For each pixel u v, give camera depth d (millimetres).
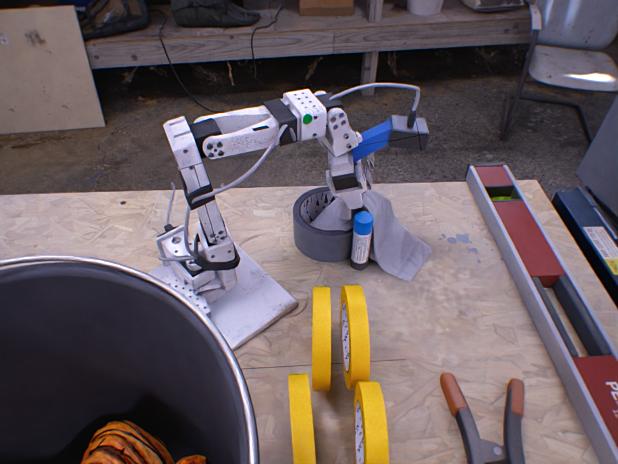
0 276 319
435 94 3016
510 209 725
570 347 547
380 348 585
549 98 2959
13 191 2361
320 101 499
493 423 514
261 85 3139
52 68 2586
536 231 689
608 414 490
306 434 398
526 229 692
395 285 657
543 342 585
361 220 615
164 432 469
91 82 2645
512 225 699
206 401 366
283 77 3219
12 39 2491
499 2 2710
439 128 2723
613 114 1038
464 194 797
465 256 694
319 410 528
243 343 593
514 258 654
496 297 639
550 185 2331
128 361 391
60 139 2700
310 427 401
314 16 2779
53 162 2537
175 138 445
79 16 2846
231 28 2663
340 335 599
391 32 2700
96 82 3211
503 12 2786
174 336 331
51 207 789
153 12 2872
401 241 706
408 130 512
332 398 538
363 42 2724
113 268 317
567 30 2530
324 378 480
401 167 2456
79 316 353
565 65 2343
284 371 564
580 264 679
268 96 3028
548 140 2618
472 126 2734
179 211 777
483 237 722
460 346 585
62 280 326
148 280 309
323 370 475
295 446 395
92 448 395
